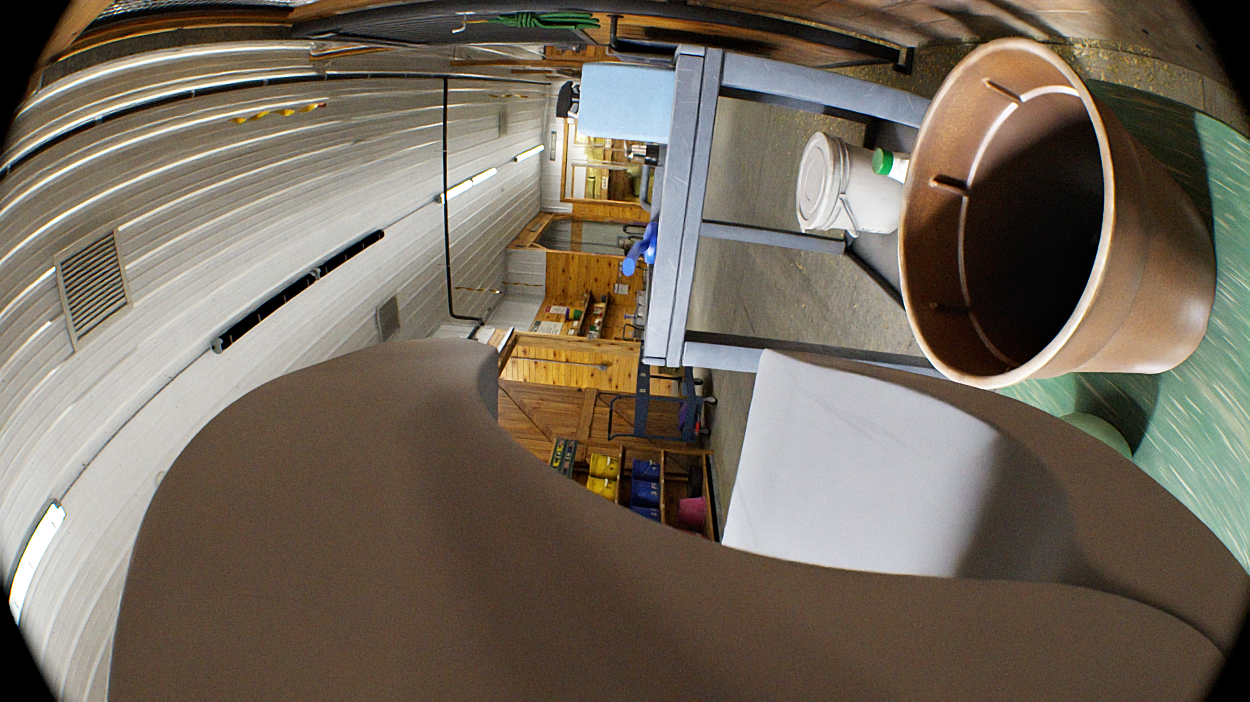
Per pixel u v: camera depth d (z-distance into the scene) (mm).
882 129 1266
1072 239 242
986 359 215
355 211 4377
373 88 4181
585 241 13845
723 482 3956
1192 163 133
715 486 4124
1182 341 144
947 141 234
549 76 11570
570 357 7114
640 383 4723
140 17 586
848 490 65
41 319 1121
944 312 246
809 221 1226
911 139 1102
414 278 6006
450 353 59
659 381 7247
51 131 870
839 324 1996
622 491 4531
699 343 758
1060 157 209
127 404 1852
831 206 1147
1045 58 127
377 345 72
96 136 1270
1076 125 178
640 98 653
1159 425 177
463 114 6764
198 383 2518
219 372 2746
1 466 724
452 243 7241
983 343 229
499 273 10108
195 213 2299
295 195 3378
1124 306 127
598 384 7313
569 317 9767
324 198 3808
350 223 4325
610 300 10815
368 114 4224
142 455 1984
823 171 1137
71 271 1313
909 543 53
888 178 1115
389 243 5226
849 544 64
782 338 2793
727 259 4763
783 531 78
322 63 3251
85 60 472
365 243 4473
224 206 2569
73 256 1309
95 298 1536
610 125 670
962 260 254
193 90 1830
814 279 2337
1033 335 231
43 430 1144
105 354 1668
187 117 1987
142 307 1953
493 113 8139
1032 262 249
